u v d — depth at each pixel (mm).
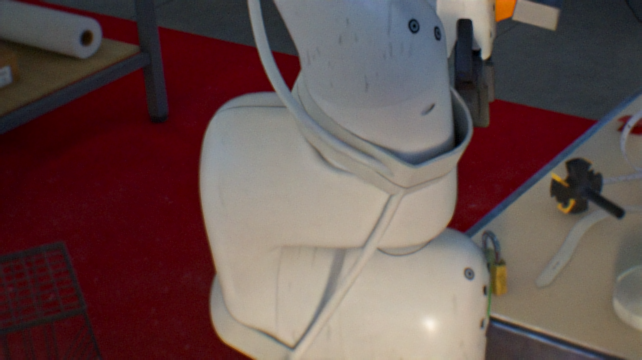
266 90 3831
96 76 3447
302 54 719
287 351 820
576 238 1386
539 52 3982
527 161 3283
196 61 4090
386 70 700
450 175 770
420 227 767
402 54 701
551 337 1219
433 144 743
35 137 3617
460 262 817
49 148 3541
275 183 758
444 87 739
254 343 827
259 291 815
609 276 1312
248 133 769
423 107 724
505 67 3885
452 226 2993
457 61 1148
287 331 821
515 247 1378
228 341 834
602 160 1557
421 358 808
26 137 3620
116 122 3679
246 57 4096
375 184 736
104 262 2939
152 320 2700
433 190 759
